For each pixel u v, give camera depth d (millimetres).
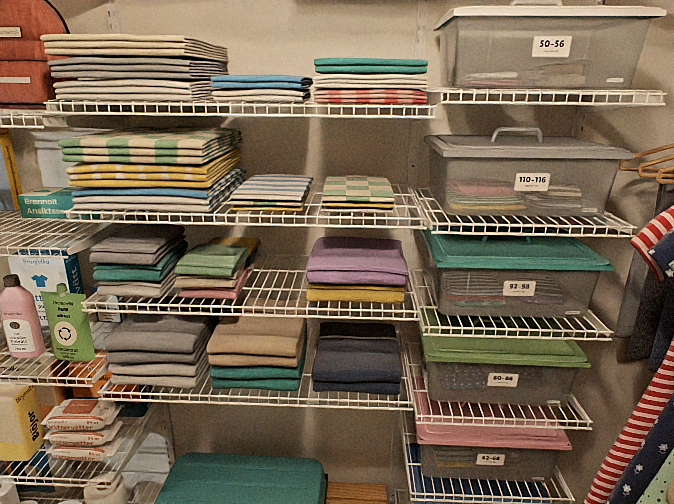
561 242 1274
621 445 1148
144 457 1840
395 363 1280
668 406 1029
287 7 1301
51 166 1475
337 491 1759
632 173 1408
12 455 1415
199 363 1289
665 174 1184
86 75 1001
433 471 1557
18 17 1123
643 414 1112
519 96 1351
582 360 1213
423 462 1594
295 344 1237
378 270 1154
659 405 1094
